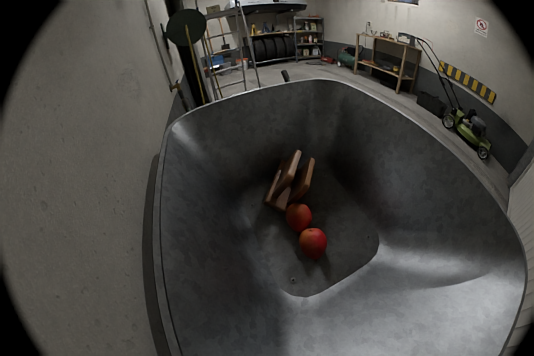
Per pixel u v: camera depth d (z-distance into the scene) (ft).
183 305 0.511
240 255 1.193
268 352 0.666
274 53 9.805
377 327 0.713
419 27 3.858
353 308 0.959
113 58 0.658
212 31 8.277
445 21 2.368
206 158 1.592
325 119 1.887
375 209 1.546
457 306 0.466
